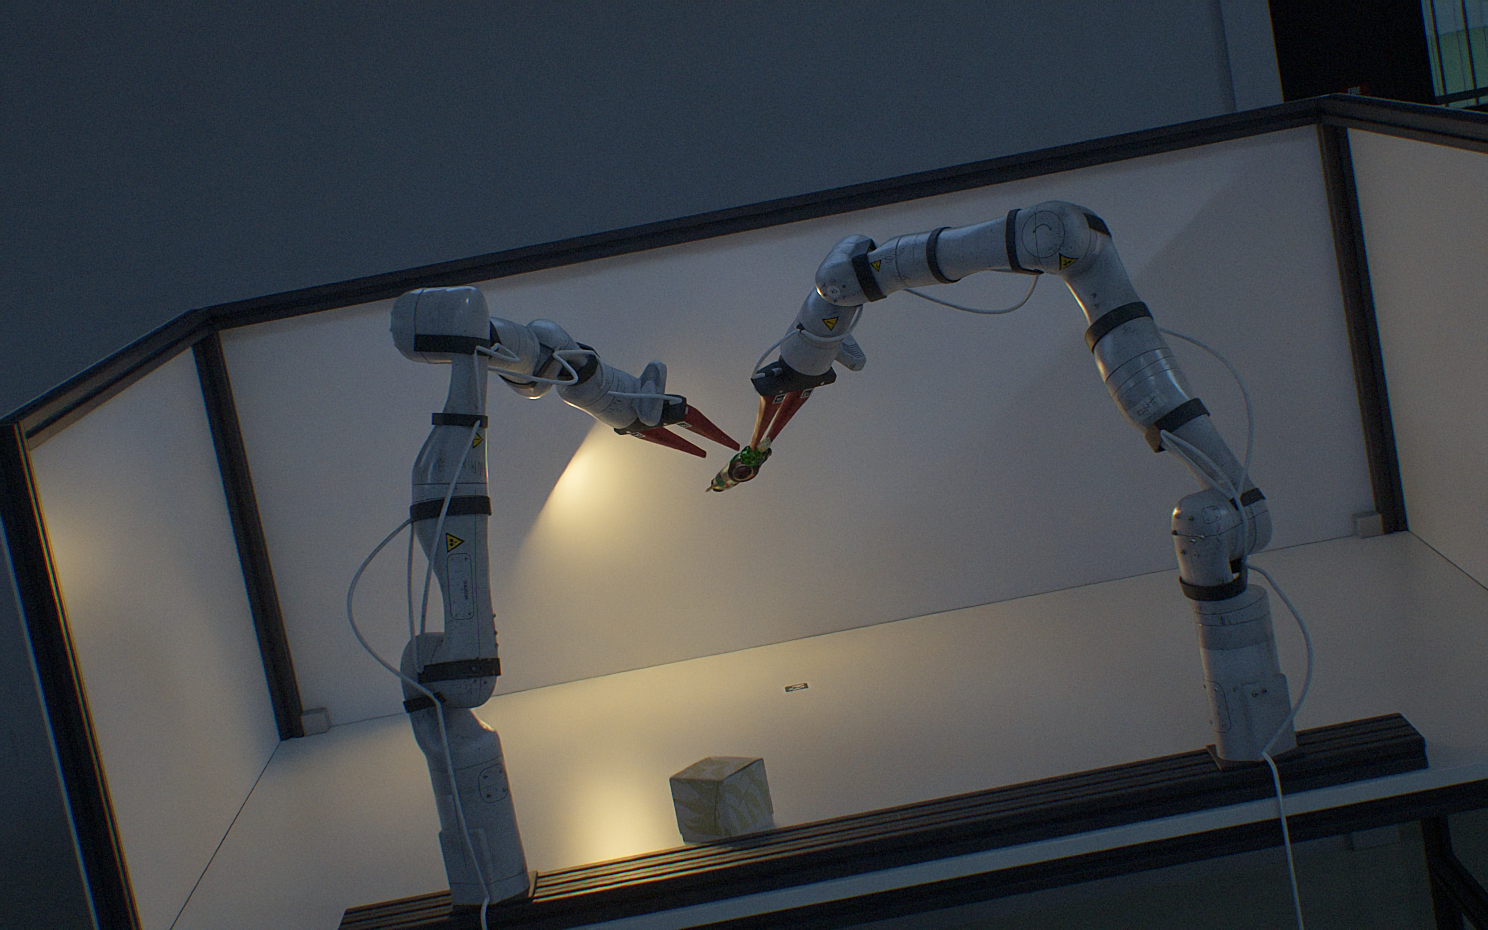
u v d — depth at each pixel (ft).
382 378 14.817
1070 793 11.015
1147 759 11.272
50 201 16.676
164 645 12.790
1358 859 17.471
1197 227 14.782
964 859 10.882
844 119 16.815
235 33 16.571
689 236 14.599
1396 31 27.943
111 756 11.513
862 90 16.792
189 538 13.721
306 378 14.808
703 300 14.787
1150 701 12.587
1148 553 15.061
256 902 12.093
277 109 16.652
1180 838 10.921
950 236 11.534
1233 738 10.948
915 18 16.739
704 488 14.950
